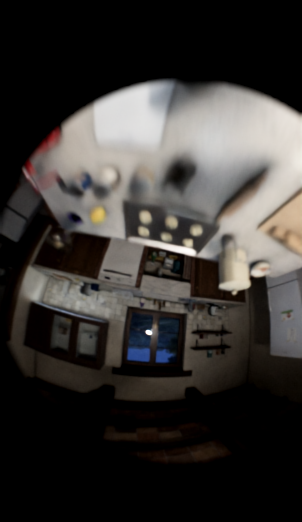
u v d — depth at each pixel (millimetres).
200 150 235
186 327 2451
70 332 1399
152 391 1758
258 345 2537
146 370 1889
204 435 861
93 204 393
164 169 291
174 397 1828
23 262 1035
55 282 1757
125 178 310
